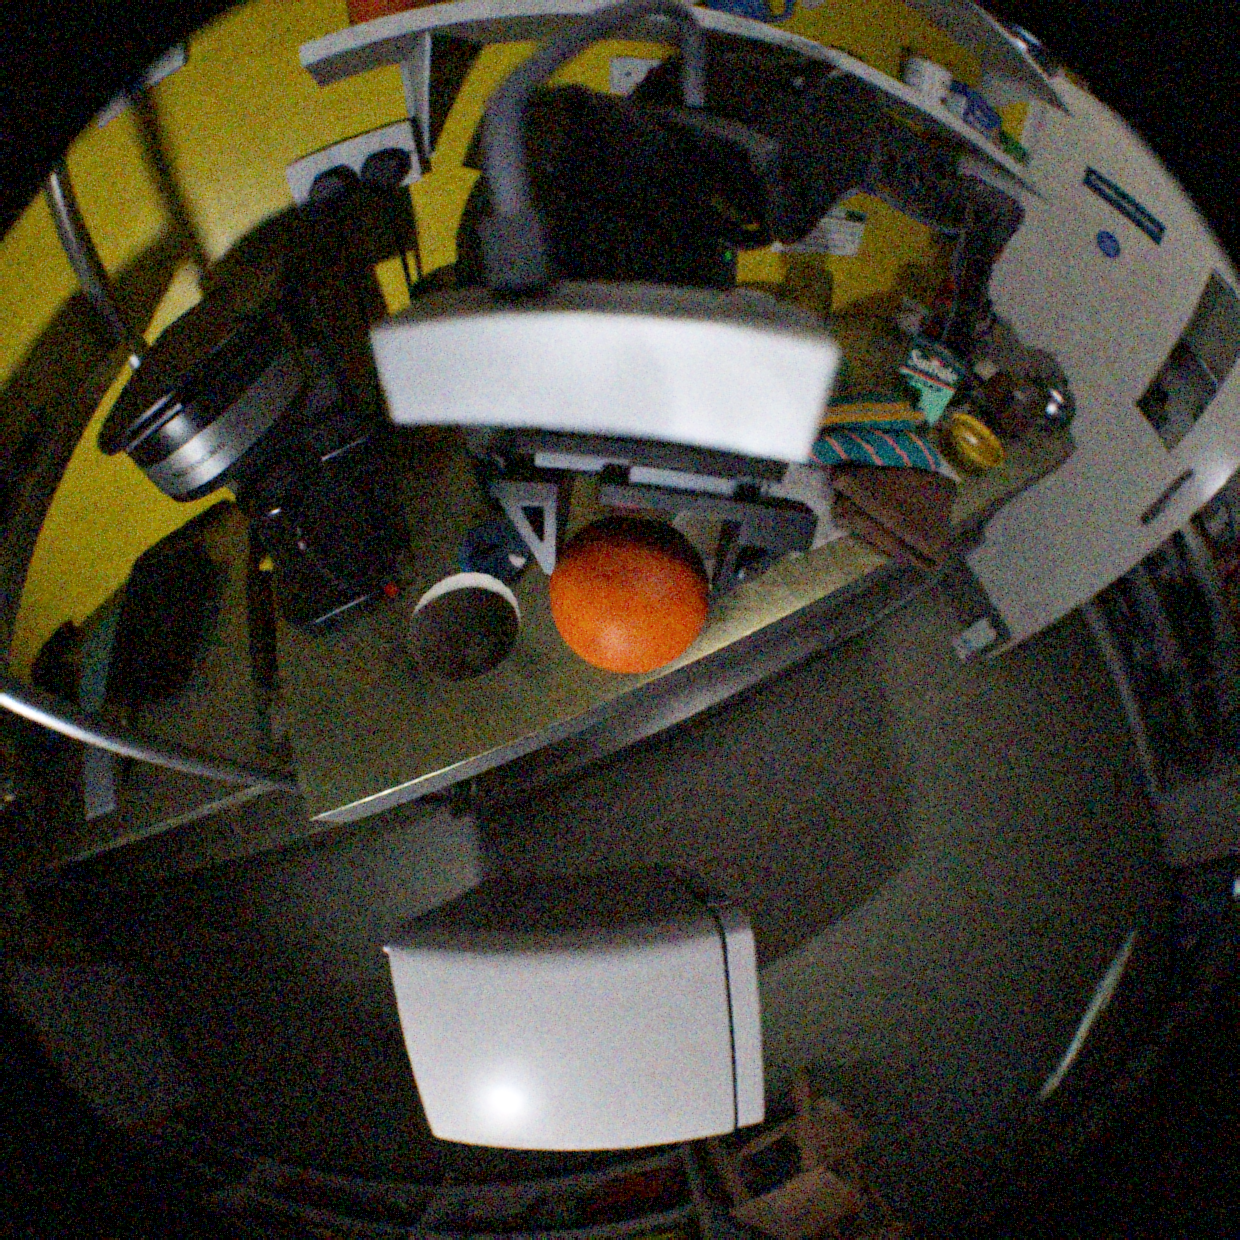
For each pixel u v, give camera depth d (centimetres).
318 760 40.4
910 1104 62.5
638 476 16.4
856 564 49.9
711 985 48.5
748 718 131.4
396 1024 88.5
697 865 113.6
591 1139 35.2
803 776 123.3
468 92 23.0
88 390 18.1
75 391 18.8
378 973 96.2
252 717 42.0
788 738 128.4
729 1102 38.2
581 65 23.0
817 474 55.7
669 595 18.1
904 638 141.4
